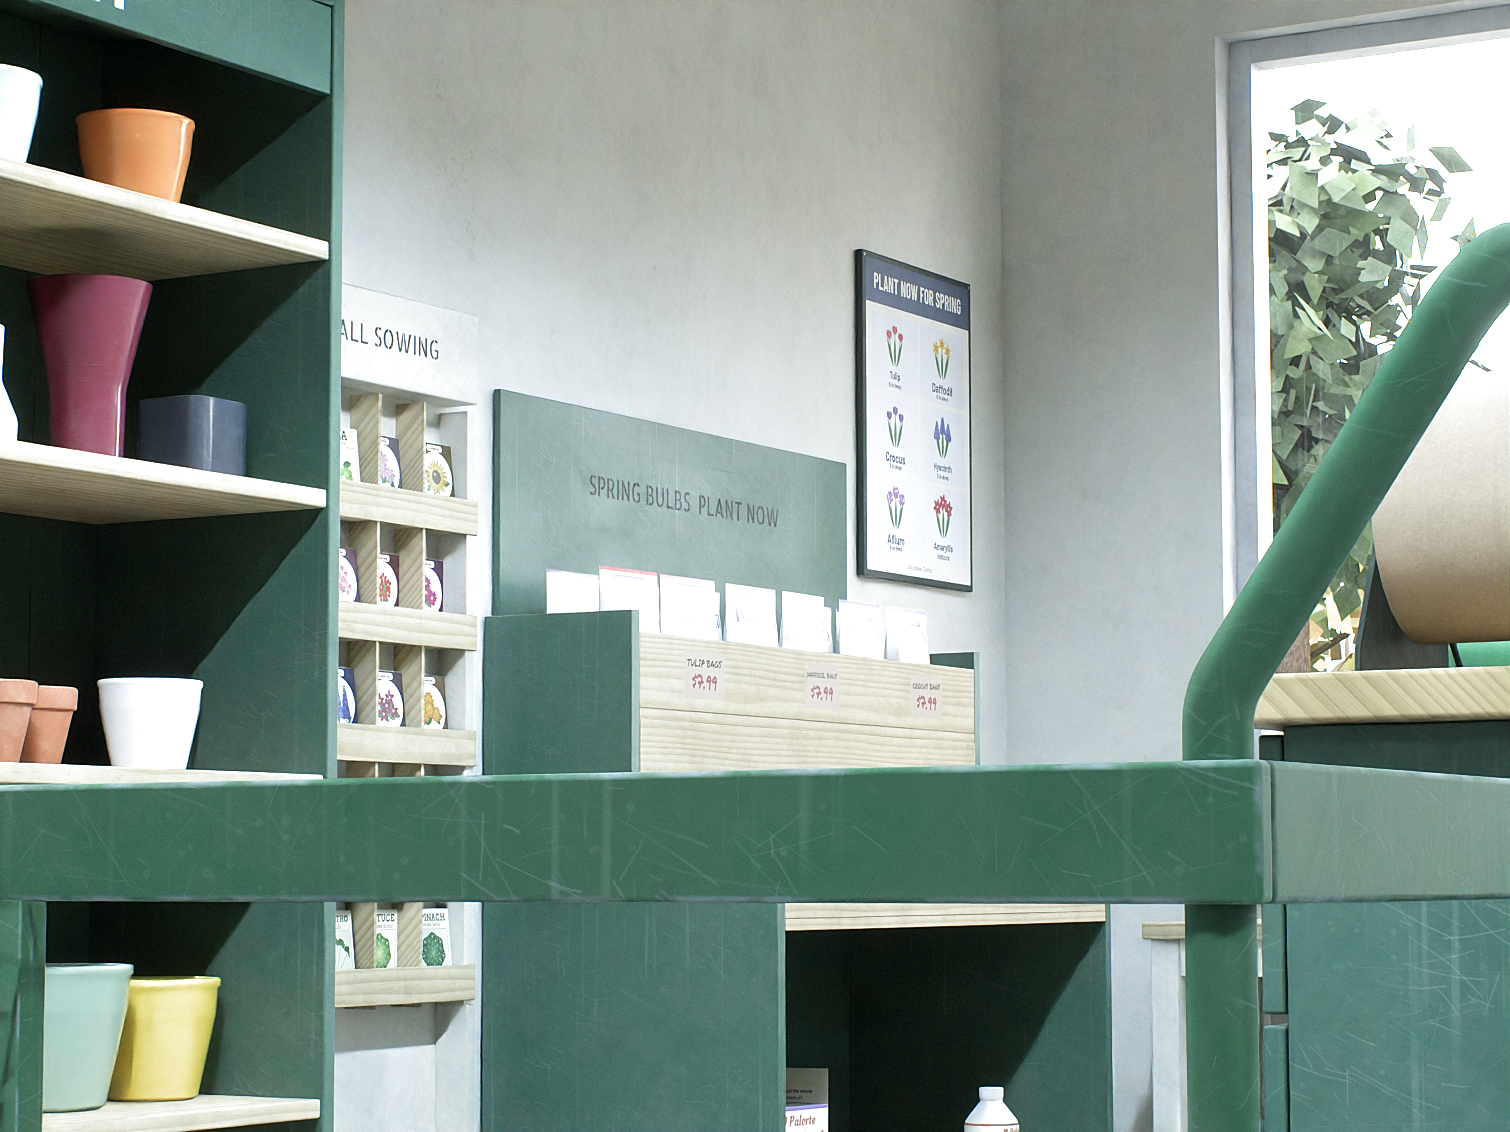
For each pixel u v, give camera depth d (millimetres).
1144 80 6312
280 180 4041
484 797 1257
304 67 3970
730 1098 4601
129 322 3800
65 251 3936
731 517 5478
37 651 4047
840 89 5910
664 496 5303
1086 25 6384
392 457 4662
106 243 3887
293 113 4039
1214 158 6225
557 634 4810
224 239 3864
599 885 1228
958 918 5051
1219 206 6222
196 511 4000
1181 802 1112
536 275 5051
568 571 5055
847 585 5842
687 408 5409
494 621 4869
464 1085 4676
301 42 3967
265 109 4062
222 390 4062
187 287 4104
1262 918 2348
